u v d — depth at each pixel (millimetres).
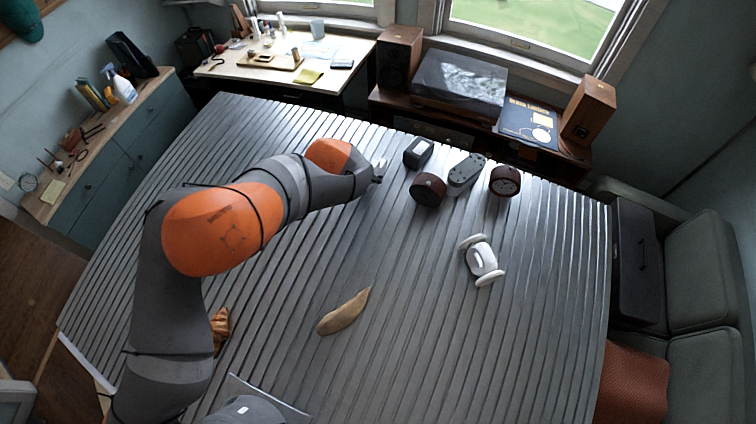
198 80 1738
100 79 1256
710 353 765
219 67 1410
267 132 1141
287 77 1336
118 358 705
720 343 738
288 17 1556
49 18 829
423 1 1261
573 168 1489
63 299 1450
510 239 943
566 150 1310
